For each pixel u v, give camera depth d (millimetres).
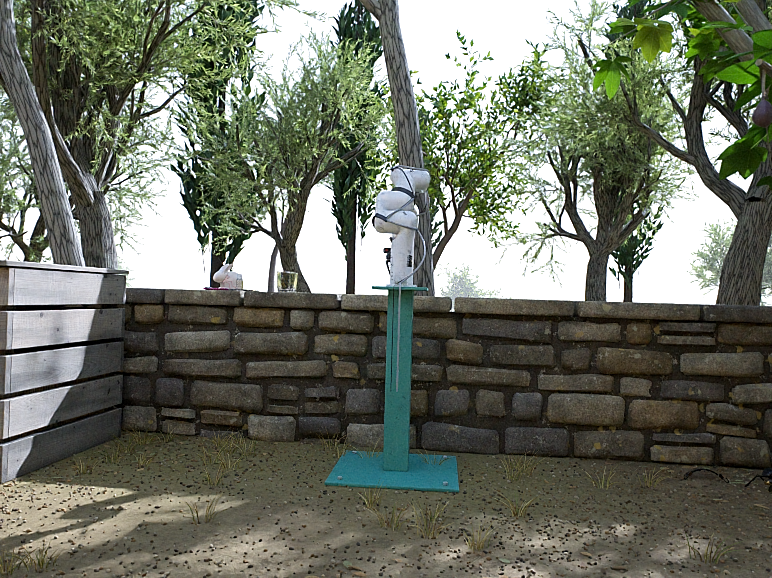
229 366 3084
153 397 3171
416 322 3003
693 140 6256
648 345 2882
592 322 2914
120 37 5879
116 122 6332
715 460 2838
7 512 1991
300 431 3046
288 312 3092
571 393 2920
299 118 9933
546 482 2496
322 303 3020
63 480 2343
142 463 2586
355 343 3023
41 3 5003
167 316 3169
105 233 6133
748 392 2796
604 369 2870
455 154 21559
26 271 2378
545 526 2006
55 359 2561
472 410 2975
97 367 2857
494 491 2349
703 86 6236
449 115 19925
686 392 2838
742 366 2797
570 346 2924
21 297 2355
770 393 2782
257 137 9369
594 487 2448
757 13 2327
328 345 3053
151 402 3171
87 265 6011
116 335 3006
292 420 3056
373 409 3018
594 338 2893
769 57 1637
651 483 2496
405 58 4502
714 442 2826
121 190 12056
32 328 2419
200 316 3119
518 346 2941
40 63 5270
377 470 2561
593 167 11294
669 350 2870
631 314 2844
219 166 9999
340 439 3050
